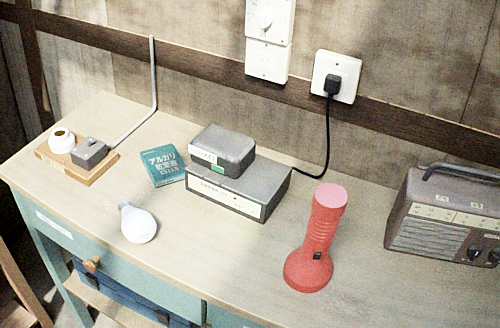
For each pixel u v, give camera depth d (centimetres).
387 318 53.6
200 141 74.5
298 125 84.3
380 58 68.8
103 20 98.4
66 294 107.3
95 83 111.1
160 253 66.5
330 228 53.5
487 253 56.3
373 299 57.1
